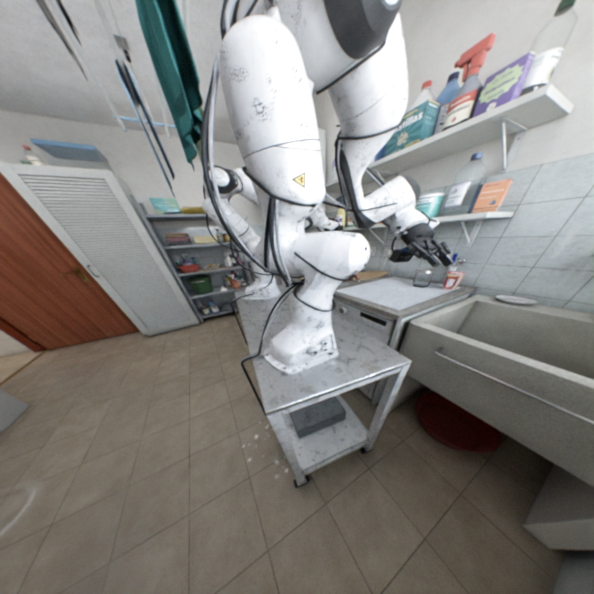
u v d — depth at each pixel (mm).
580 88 527
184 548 634
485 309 814
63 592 566
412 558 586
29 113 1326
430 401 1080
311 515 690
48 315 1827
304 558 599
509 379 476
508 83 523
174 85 501
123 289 1779
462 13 643
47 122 1380
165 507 736
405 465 818
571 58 521
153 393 1311
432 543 611
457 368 583
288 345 431
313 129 212
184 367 1567
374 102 272
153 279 1853
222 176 629
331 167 1378
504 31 591
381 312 722
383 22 168
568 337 644
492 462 809
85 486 818
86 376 1535
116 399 1280
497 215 659
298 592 542
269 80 173
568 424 415
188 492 776
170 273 1887
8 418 1139
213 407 1169
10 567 618
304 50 188
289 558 600
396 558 588
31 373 1620
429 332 616
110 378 1492
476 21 626
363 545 616
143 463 891
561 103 503
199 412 1140
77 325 1974
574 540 517
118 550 639
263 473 823
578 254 630
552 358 697
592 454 401
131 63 1014
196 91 527
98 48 928
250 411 1125
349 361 453
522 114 535
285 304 869
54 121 1391
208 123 207
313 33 175
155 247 1721
